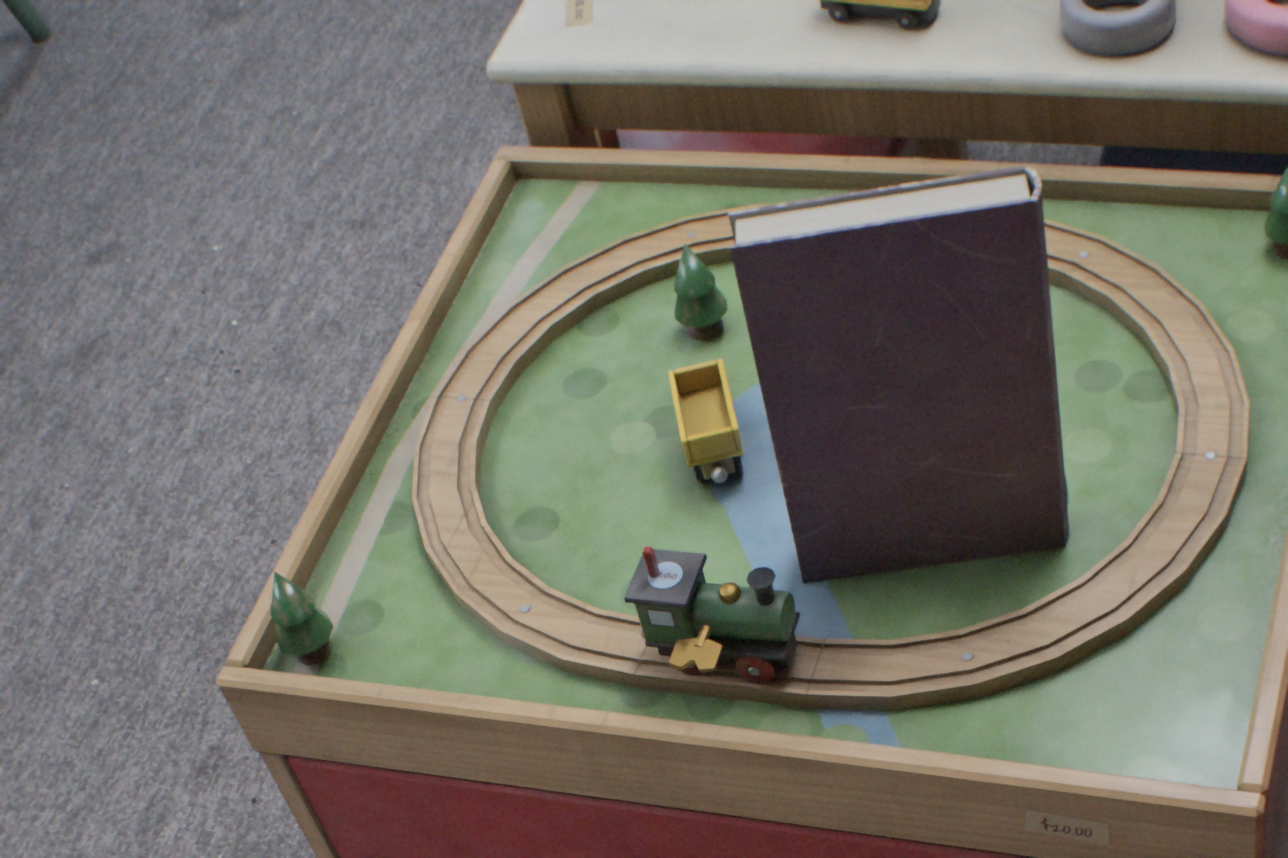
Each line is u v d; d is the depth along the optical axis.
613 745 1.210
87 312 2.258
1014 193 1.051
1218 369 1.275
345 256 2.220
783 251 1.066
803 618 1.242
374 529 1.356
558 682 1.251
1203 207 1.379
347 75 2.419
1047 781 1.120
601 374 1.398
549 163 1.519
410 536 1.346
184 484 2.063
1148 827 1.121
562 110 1.519
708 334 1.394
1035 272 1.076
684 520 1.306
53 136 2.475
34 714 1.925
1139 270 1.343
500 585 1.289
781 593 1.170
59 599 2.006
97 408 2.159
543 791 1.276
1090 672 1.179
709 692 1.220
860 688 1.192
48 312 2.273
